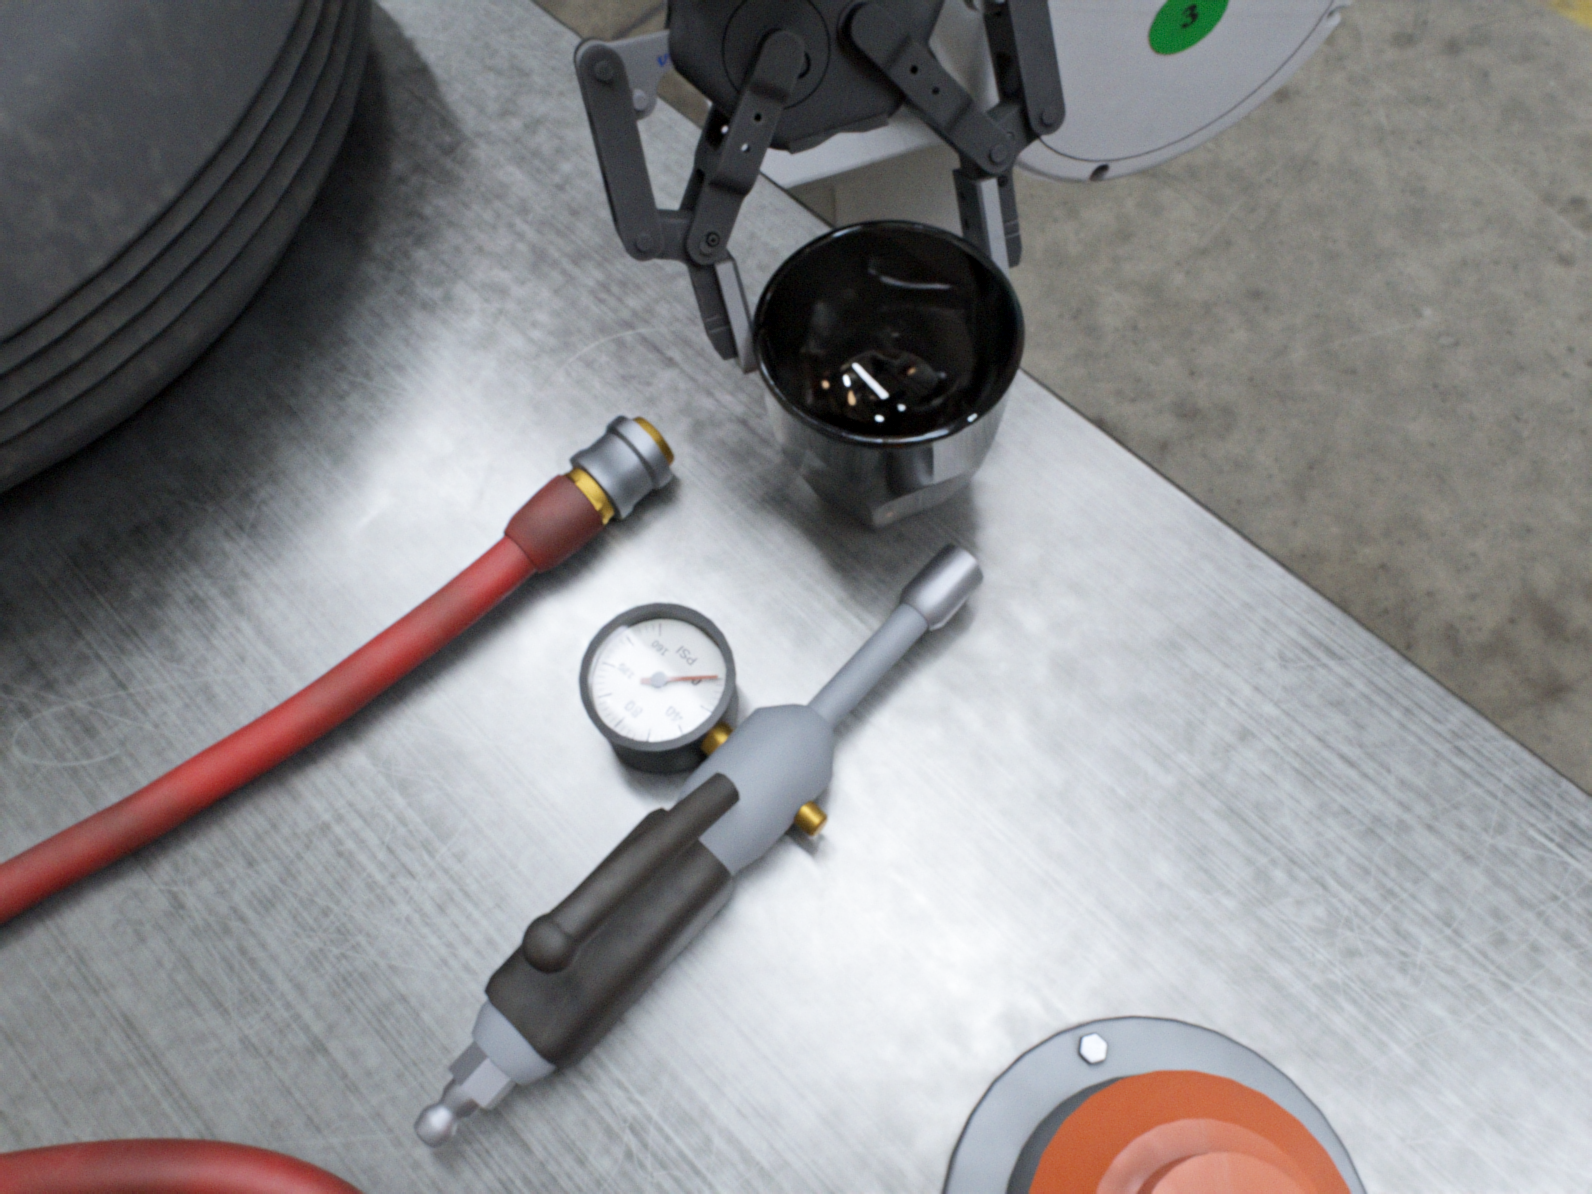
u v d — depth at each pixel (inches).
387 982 15.92
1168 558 17.84
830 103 14.76
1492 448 59.36
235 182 17.26
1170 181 66.55
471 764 17.03
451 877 16.42
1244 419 60.55
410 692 17.49
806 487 18.50
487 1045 14.48
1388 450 59.55
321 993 15.89
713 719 15.85
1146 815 16.37
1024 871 16.15
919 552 18.00
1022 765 16.71
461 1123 15.21
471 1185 14.93
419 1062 15.51
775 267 20.18
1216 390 61.27
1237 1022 15.31
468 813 16.76
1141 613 17.51
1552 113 67.33
